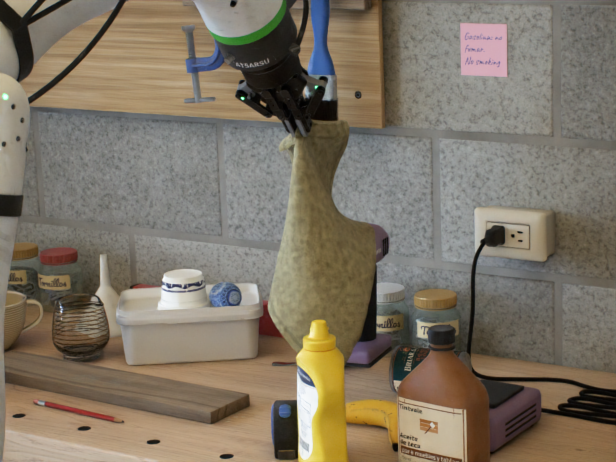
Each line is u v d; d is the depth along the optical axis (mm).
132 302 2700
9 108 1720
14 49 1930
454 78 2530
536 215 2452
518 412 2214
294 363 2578
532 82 2462
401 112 2592
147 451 2237
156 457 2214
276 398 2430
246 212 2793
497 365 2541
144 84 2813
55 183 3010
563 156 2460
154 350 2603
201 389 2426
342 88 2605
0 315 1760
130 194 2921
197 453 2222
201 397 2390
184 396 2398
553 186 2479
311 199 2263
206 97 2686
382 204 2647
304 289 2249
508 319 2568
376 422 2284
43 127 2996
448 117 2550
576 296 2498
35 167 3028
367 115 2591
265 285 2805
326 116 2554
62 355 2680
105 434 2309
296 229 2255
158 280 2928
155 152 2871
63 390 2484
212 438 2276
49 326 2848
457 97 2534
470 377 2069
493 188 2534
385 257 2666
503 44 2473
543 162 2480
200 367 2590
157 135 2861
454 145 2554
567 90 2434
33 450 2321
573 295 2500
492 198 2538
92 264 3003
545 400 2375
